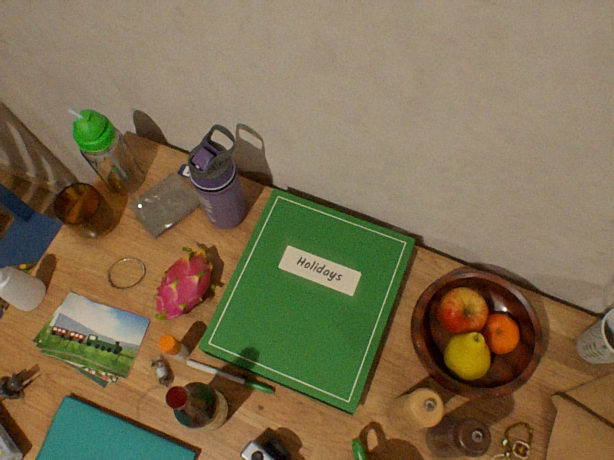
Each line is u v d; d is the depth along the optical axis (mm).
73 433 805
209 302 893
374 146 748
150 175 987
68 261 925
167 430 818
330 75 651
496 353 816
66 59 918
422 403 669
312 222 897
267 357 813
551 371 842
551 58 492
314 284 856
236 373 848
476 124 617
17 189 1815
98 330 874
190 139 991
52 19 818
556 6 445
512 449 794
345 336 823
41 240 1249
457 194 766
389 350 859
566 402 795
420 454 799
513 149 628
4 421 826
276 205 910
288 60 660
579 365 845
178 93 855
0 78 1128
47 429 821
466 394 767
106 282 909
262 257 874
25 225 1265
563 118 551
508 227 786
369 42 574
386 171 794
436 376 776
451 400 828
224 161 773
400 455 799
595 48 464
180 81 818
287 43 633
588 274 808
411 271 908
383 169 792
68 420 810
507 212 752
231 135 768
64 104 1104
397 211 892
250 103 788
